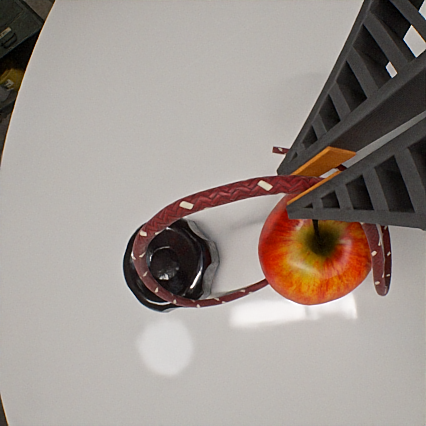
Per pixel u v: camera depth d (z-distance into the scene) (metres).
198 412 0.176
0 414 0.464
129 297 0.215
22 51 1.536
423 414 0.128
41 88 0.330
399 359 0.148
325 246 0.134
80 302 0.227
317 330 0.171
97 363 0.208
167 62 0.268
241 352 0.181
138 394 0.192
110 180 0.249
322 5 0.236
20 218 0.276
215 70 0.247
